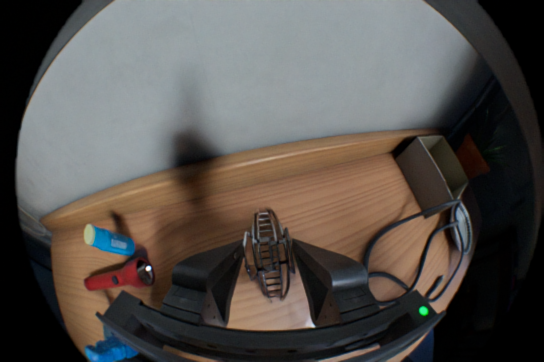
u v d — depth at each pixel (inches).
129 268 3.66
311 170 8.34
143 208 5.86
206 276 2.23
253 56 3.17
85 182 3.41
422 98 6.41
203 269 2.37
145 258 5.01
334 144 6.99
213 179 6.02
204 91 3.55
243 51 2.97
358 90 5.14
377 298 5.34
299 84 4.36
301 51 3.36
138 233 5.48
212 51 2.69
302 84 4.39
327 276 2.51
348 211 7.55
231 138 5.52
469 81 4.96
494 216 14.46
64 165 2.04
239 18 2.18
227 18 2.09
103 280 3.01
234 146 5.95
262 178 7.33
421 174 7.86
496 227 14.56
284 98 4.71
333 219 7.25
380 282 5.77
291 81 4.19
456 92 6.30
